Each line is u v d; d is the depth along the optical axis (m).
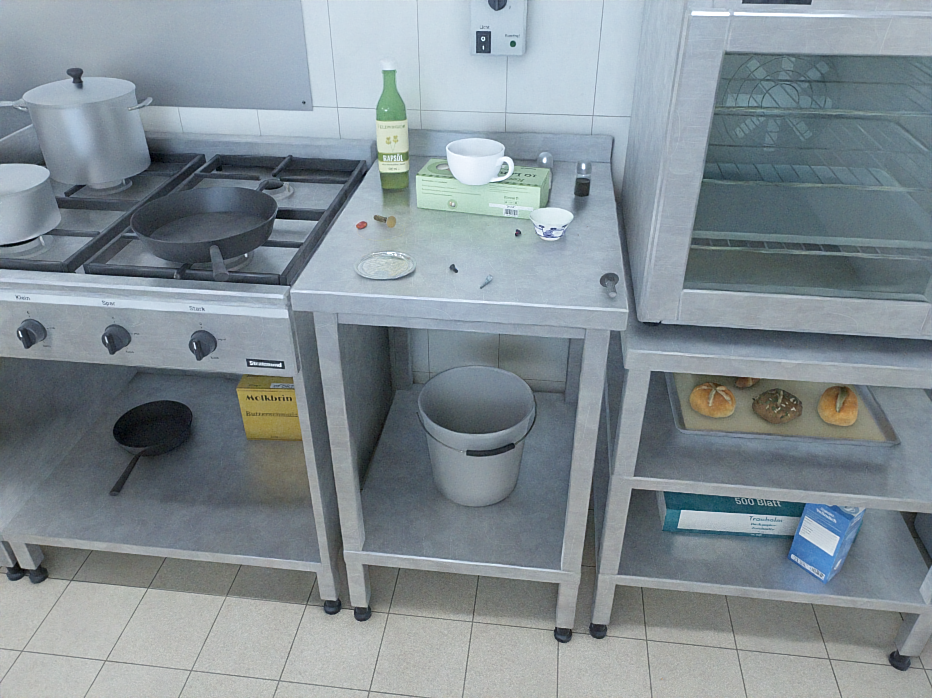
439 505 1.733
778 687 1.609
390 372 2.159
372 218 1.473
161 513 1.768
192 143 1.808
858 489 1.404
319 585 1.714
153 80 1.790
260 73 1.749
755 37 0.991
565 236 1.401
